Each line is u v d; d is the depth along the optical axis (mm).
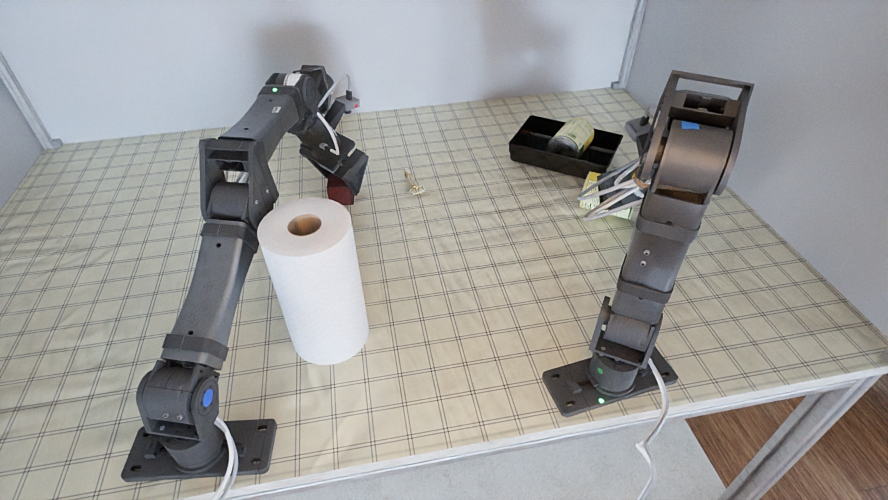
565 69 1431
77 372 797
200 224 1061
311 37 1252
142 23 1165
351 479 724
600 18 1352
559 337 829
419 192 1114
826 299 878
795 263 944
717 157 487
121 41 1181
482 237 1014
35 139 1263
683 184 516
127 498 654
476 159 1222
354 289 739
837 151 856
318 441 706
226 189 710
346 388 767
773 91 969
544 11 1313
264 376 785
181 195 1137
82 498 655
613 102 1423
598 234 1014
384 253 985
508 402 745
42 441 713
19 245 1022
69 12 1124
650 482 672
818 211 908
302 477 674
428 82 1383
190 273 954
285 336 841
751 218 1042
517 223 1044
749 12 1000
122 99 1267
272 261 665
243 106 1334
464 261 964
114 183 1177
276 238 670
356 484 1284
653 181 535
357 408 742
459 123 1352
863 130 808
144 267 969
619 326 677
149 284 935
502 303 885
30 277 954
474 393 757
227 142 698
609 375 716
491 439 703
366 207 1092
